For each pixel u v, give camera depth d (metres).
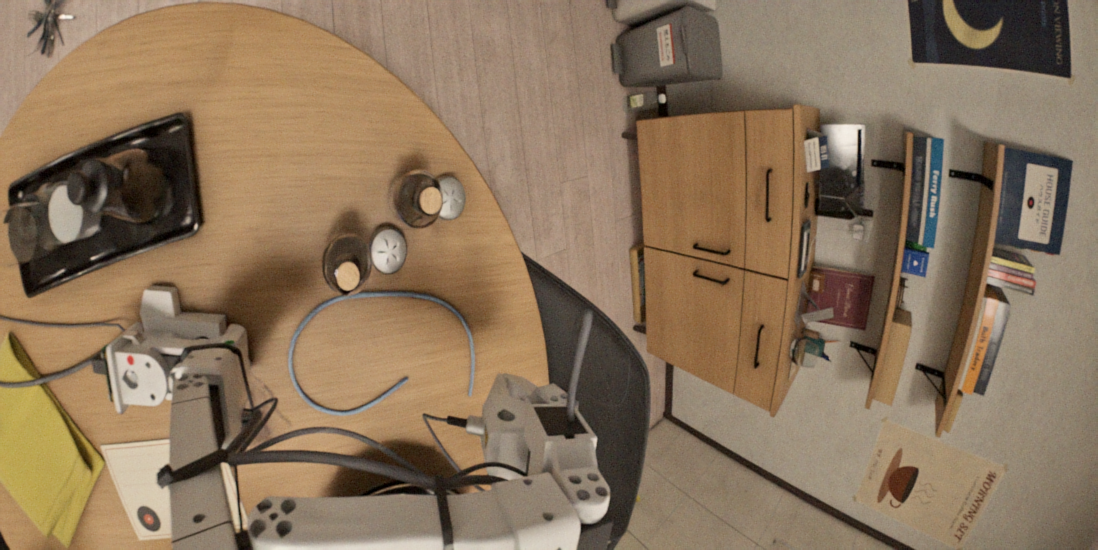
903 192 0.679
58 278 0.093
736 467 1.568
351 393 0.291
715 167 1.062
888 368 0.794
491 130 1.082
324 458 0.108
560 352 0.446
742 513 1.328
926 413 0.765
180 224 0.174
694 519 1.380
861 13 0.725
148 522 0.152
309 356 0.263
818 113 0.935
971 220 0.570
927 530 0.729
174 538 0.052
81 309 0.114
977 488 0.554
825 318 0.963
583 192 1.361
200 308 0.195
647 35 1.193
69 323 0.104
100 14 0.283
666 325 1.430
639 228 1.608
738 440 1.600
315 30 0.222
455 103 0.993
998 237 0.462
